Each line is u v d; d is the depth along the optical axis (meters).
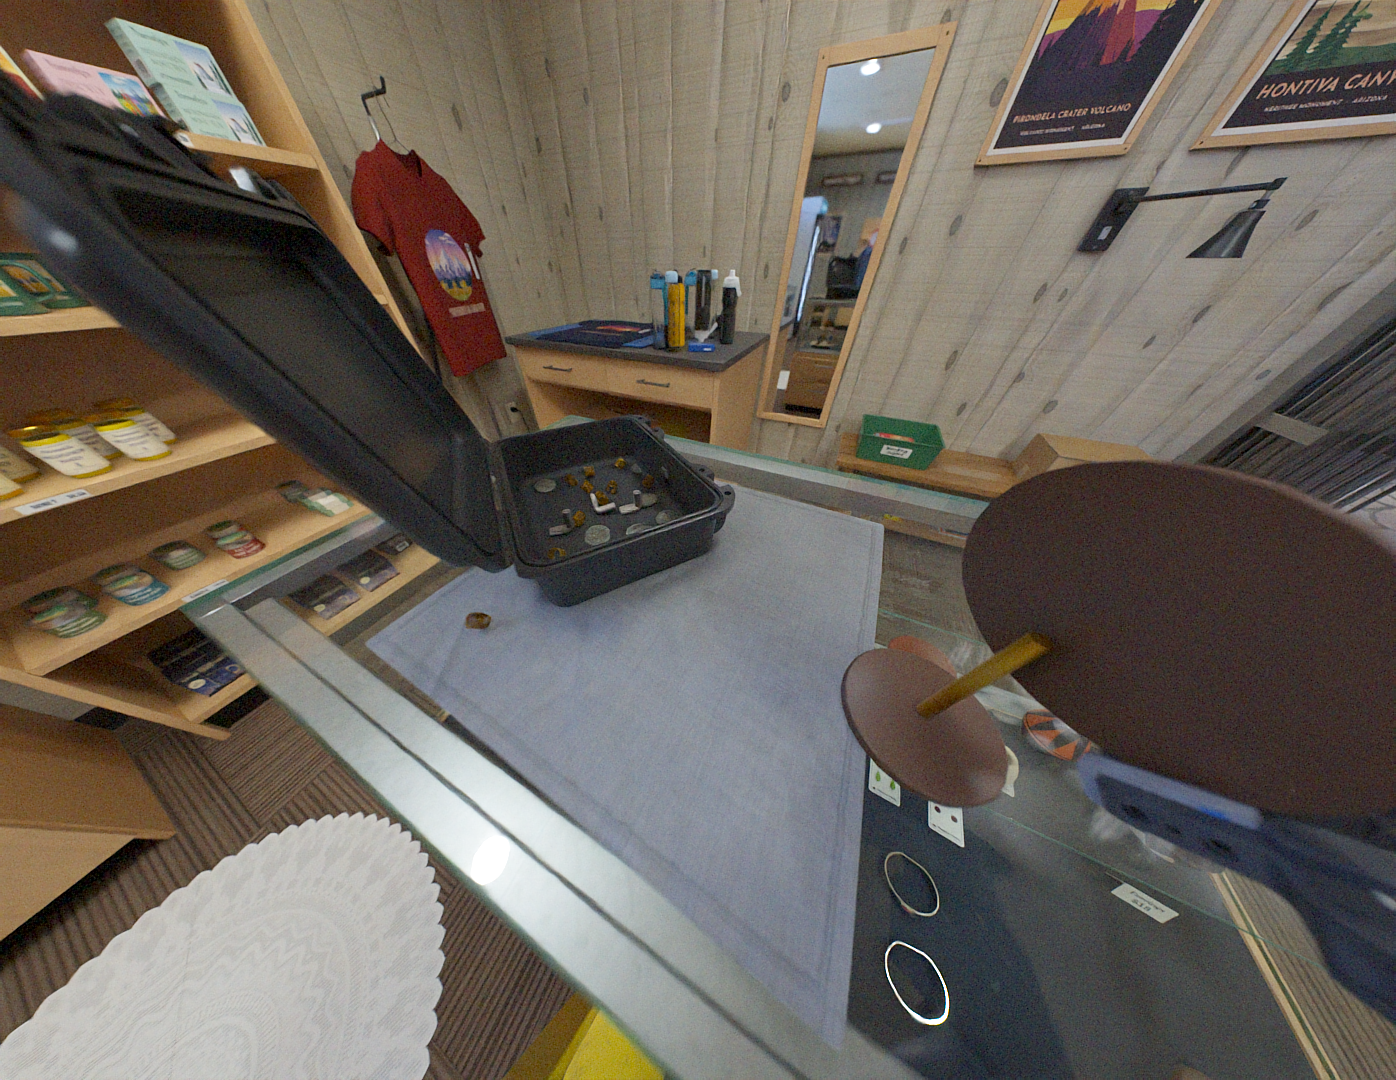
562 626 0.272
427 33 1.208
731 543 0.353
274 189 0.210
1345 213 0.897
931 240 1.253
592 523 0.373
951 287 1.306
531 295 1.891
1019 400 1.425
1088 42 0.900
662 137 1.405
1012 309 1.271
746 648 0.258
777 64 1.157
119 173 0.101
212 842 0.845
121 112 0.164
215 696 1.003
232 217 0.153
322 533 1.090
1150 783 0.116
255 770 0.964
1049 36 0.918
